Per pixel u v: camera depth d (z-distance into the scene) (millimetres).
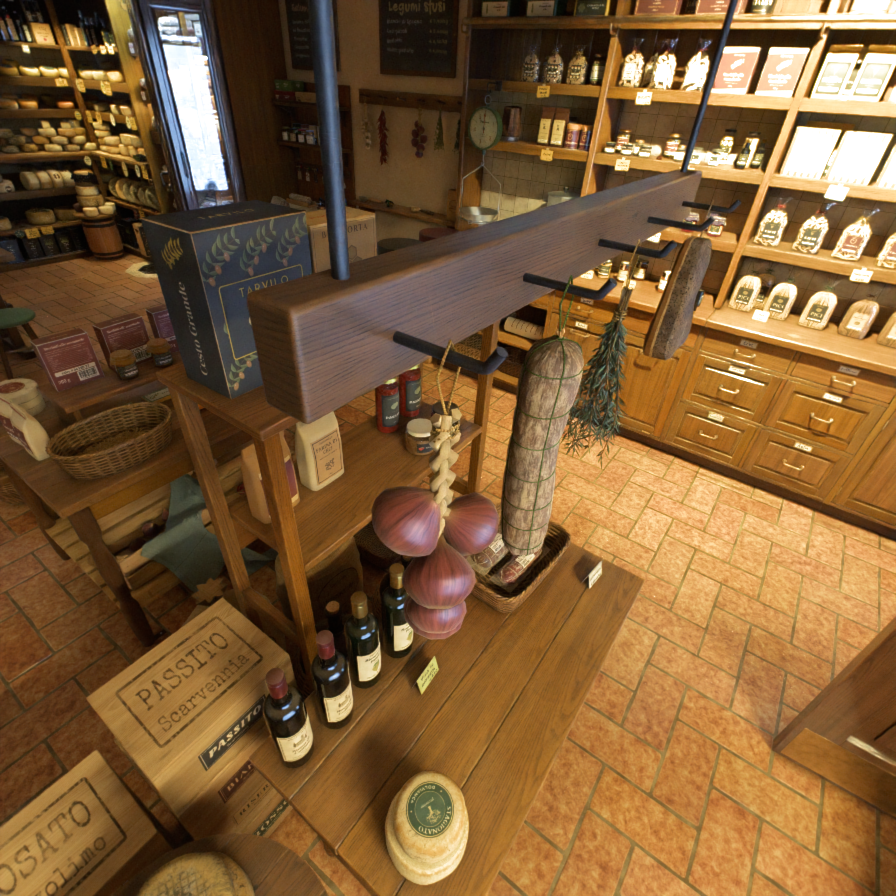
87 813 1056
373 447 1420
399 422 1531
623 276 3002
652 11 2371
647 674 1948
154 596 1879
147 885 761
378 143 3856
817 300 2504
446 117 3440
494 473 2911
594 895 1404
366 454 1392
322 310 294
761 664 2008
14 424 1560
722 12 2237
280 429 839
